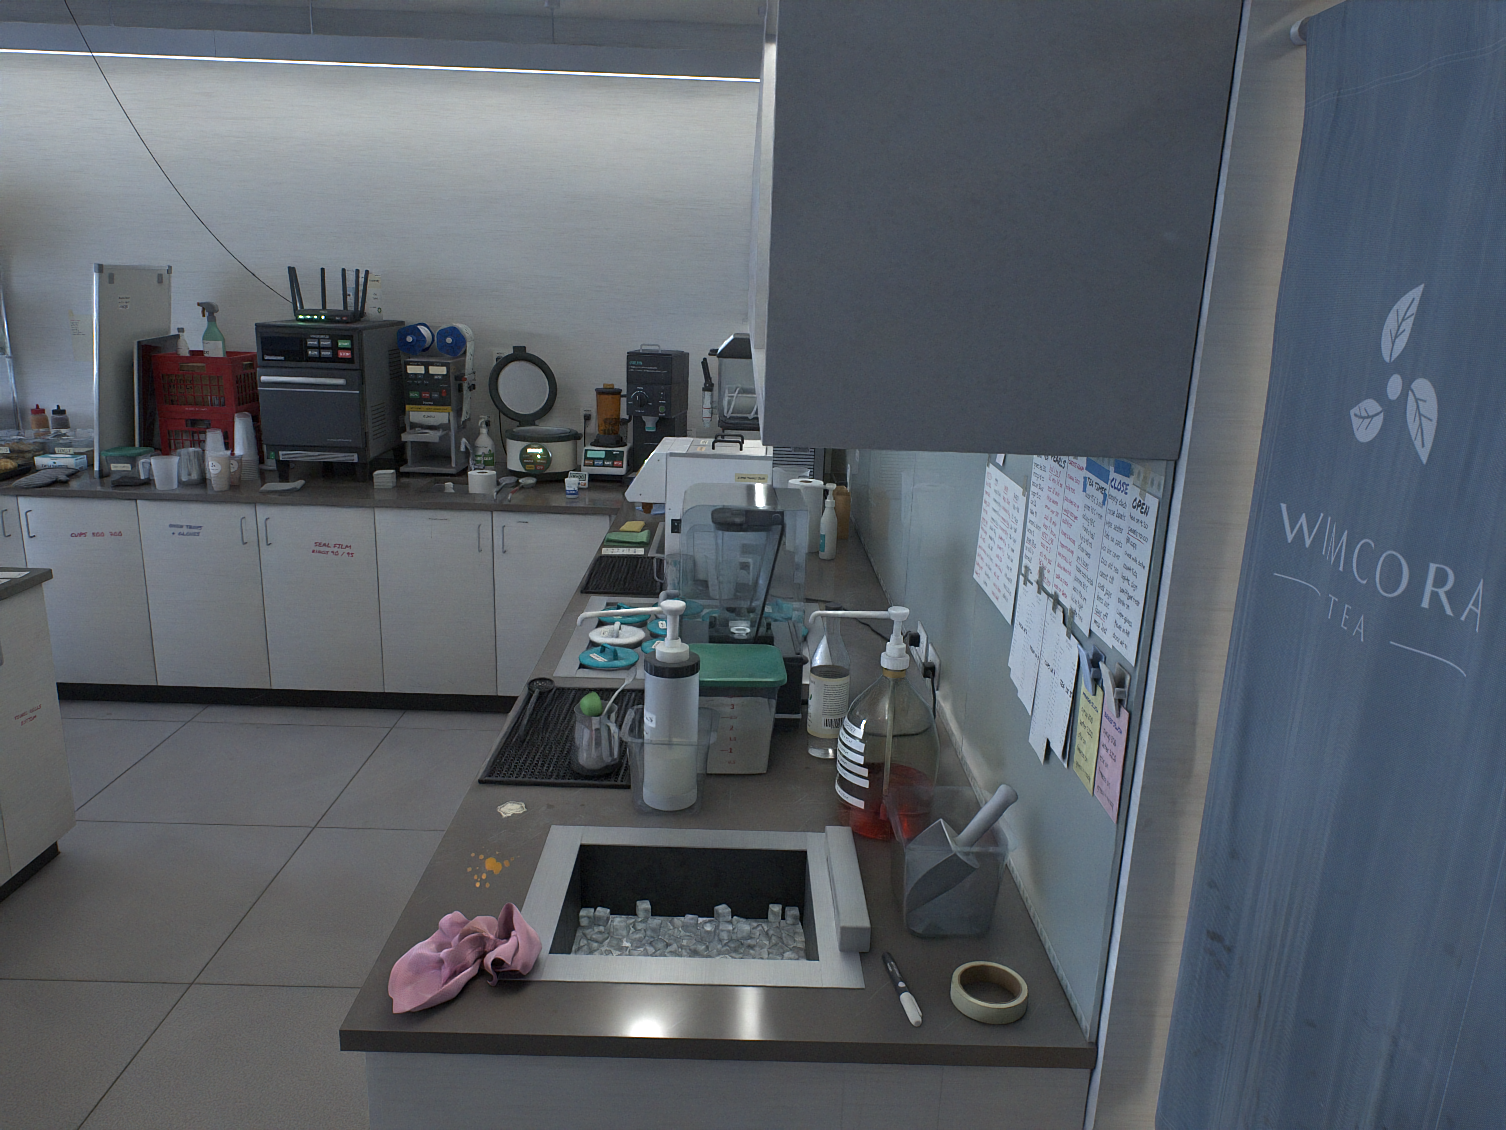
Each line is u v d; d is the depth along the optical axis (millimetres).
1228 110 1021
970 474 2044
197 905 3077
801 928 1721
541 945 1412
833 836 1673
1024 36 1000
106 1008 2642
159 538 4226
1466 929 734
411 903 1530
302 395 4332
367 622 4322
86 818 3530
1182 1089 1164
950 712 2159
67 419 4859
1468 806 731
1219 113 1019
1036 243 1048
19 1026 2569
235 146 4725
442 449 4980
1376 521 837
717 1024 1304
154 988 2720
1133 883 1214
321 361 4318
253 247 4835
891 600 3009
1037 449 1100
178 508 4196
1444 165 776
